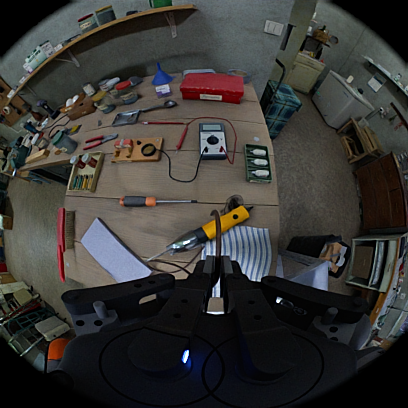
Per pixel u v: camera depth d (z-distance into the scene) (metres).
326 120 1.475
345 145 1.433
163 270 0.341
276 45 0.294
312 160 1.365
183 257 0.349
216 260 0.104
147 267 0.328
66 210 0.384
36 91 0.315
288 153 1.384
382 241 0.629
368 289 0.572
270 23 0.162
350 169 1.339
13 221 1.239
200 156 0.388
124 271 0.322
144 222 0.372
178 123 0.443
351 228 1.150
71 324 0.841
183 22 0.219
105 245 0.339
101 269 0.337
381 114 0.606
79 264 0.338
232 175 0.399
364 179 1.086
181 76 0.540
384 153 0.796
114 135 0.433
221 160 0.410
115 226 0.370
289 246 1.113
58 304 0.928
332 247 0.684
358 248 0.966
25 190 1.386
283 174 1.325
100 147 0.439
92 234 0.347
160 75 0.482
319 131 1.483
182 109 0.467
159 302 0.060
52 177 0.837
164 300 0.059
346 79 0.843
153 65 0.486
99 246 0.338
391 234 0.618
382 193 0.780
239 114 0.457
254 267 0.337
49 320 0.593
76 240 0.358
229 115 0.455
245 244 0.353
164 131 0.442
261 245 0.350
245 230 0.361
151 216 0.376
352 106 0.903
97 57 0.324
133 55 0.389
